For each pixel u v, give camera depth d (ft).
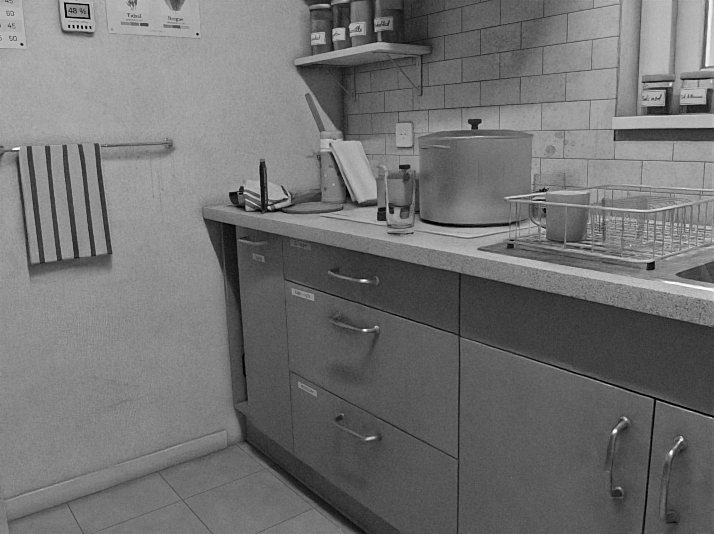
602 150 5.249
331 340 5.557
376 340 5.028
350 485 5.664
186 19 6.622
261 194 6.163
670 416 3.139
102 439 6.741
